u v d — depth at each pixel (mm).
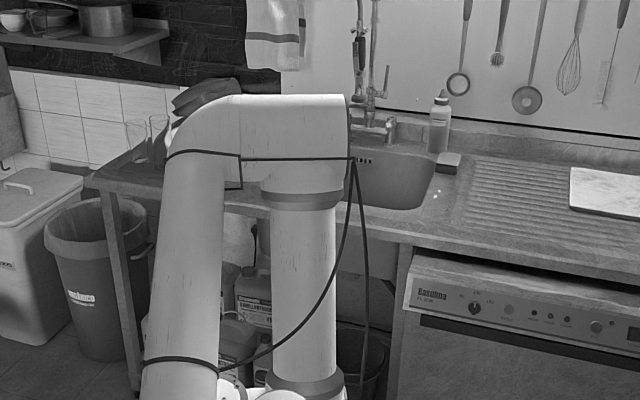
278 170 778
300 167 770
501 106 1906
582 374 1405
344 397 868
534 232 1516
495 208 1630
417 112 2006
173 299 630
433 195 1670
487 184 1755
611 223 1555
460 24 1841
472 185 1760
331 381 843
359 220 1551
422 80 1950
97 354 2320
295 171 771
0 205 2225
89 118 2451
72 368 2315
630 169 1853
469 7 1779
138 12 2176
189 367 591
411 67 1944
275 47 1982
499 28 1784
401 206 2012
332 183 791
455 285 1408
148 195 1723
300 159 766
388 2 1881
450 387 1543
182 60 2206
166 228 689
